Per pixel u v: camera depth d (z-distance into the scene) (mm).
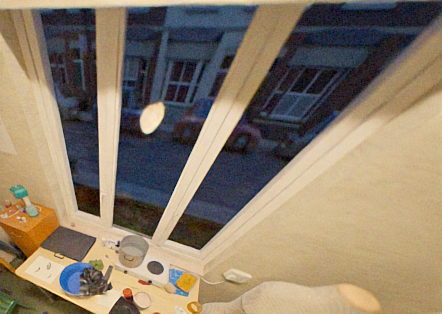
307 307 527
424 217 498
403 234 550
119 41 551
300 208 617
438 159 409
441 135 382
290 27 411
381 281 702
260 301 622
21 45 667
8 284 2001
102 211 1298
